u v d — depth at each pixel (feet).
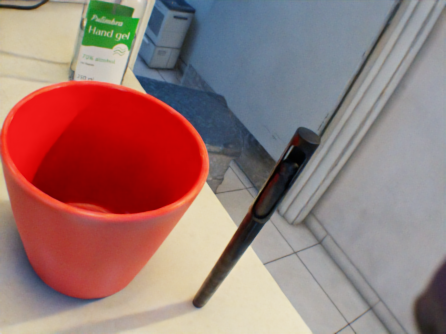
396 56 4.200
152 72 7.911
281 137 5.663
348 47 4.584
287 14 5.316
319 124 5.091
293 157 0.569
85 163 0.790
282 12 5.386
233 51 6.327
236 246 0.646
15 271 0.660
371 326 4.783
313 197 5.499
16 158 0.576
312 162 5.367
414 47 4.049
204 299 0.751
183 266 0.851
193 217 0.984
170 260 0.850
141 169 0.791
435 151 4.226
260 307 0.840
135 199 0.820
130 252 0.561
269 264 5.045
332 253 5.594
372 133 4.945
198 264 0.873
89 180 0.817
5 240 0.700
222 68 6.593
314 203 5.682
